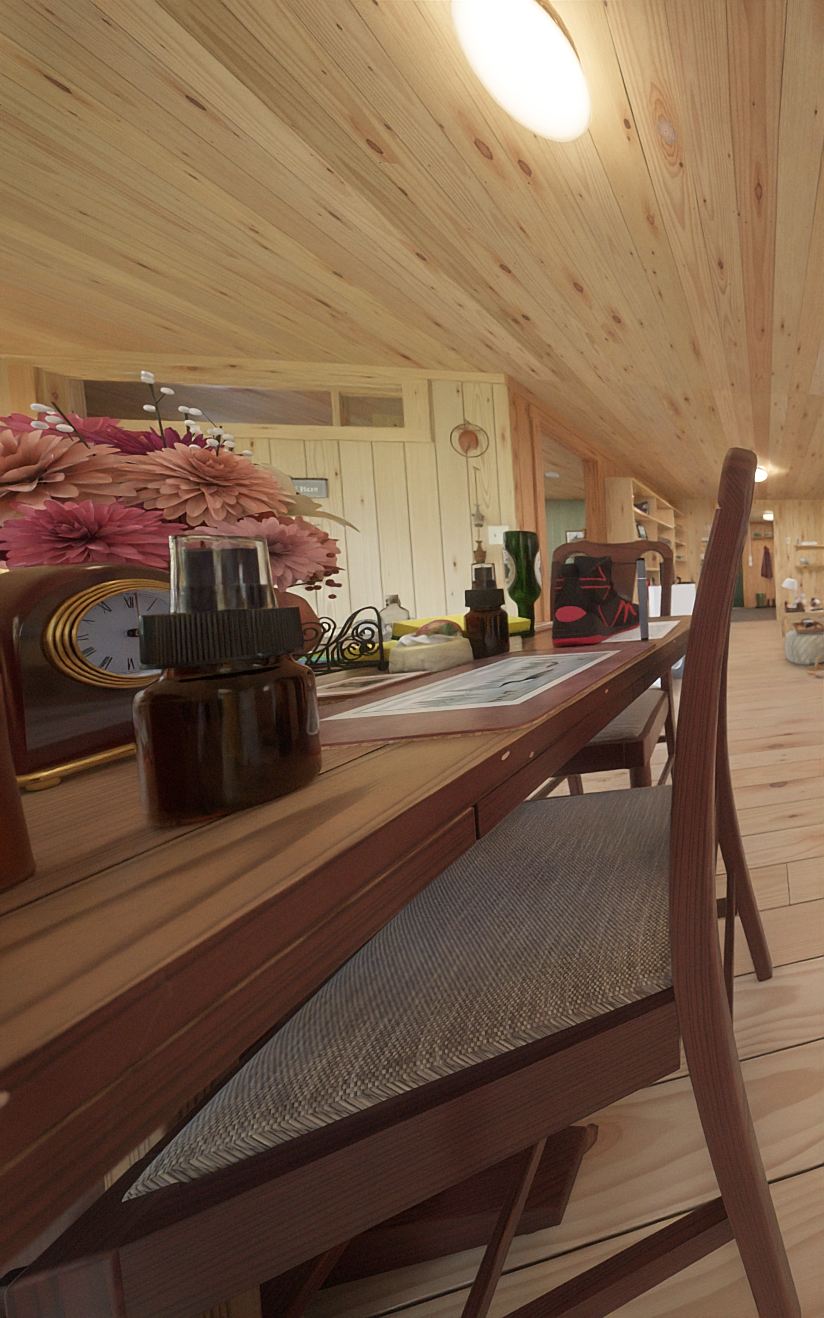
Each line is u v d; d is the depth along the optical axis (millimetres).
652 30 820
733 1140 360
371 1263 425
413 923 414
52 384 1830
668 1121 551
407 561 2111
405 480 2099
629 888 451
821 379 2340
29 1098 90
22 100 900
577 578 602
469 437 2126
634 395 2464
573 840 540
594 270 1454
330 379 2006
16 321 1618
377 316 1662
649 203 1200
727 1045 359
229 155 1028
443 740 260
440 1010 330
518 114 867
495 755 239
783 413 2823
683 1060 620
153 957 112
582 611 595
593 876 474
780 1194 483
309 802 190
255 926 129
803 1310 407
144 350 1840
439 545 2138
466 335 1810
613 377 2234
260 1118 271
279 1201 253
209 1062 118
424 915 423
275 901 134
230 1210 244
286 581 365
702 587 331
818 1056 619
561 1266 438
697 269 1466
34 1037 93
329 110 939
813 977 739
